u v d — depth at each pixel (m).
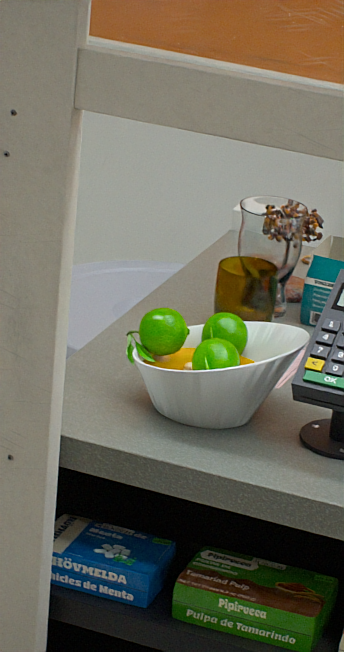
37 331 2.074
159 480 2.129
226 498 2.104
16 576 2.187
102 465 2.151
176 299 2.572
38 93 1.985
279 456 2.154
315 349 2.116
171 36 4.318
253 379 2.146
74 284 3.784
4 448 2.138
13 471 2.143
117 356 2.376
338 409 2.098
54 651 2.483
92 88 1.964
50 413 2.101
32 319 2.072
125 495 2.414
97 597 2.252
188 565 2.245
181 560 2.352
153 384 2.190
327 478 2.113
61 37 1.955
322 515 2.066
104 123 3.993
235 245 2.790
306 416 2.260
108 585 2.243
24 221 2.038
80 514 2.440
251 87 1.900
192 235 3.990
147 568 2.237
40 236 2.036
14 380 2.105
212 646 2.181
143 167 3.988
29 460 2.130
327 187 3.835
